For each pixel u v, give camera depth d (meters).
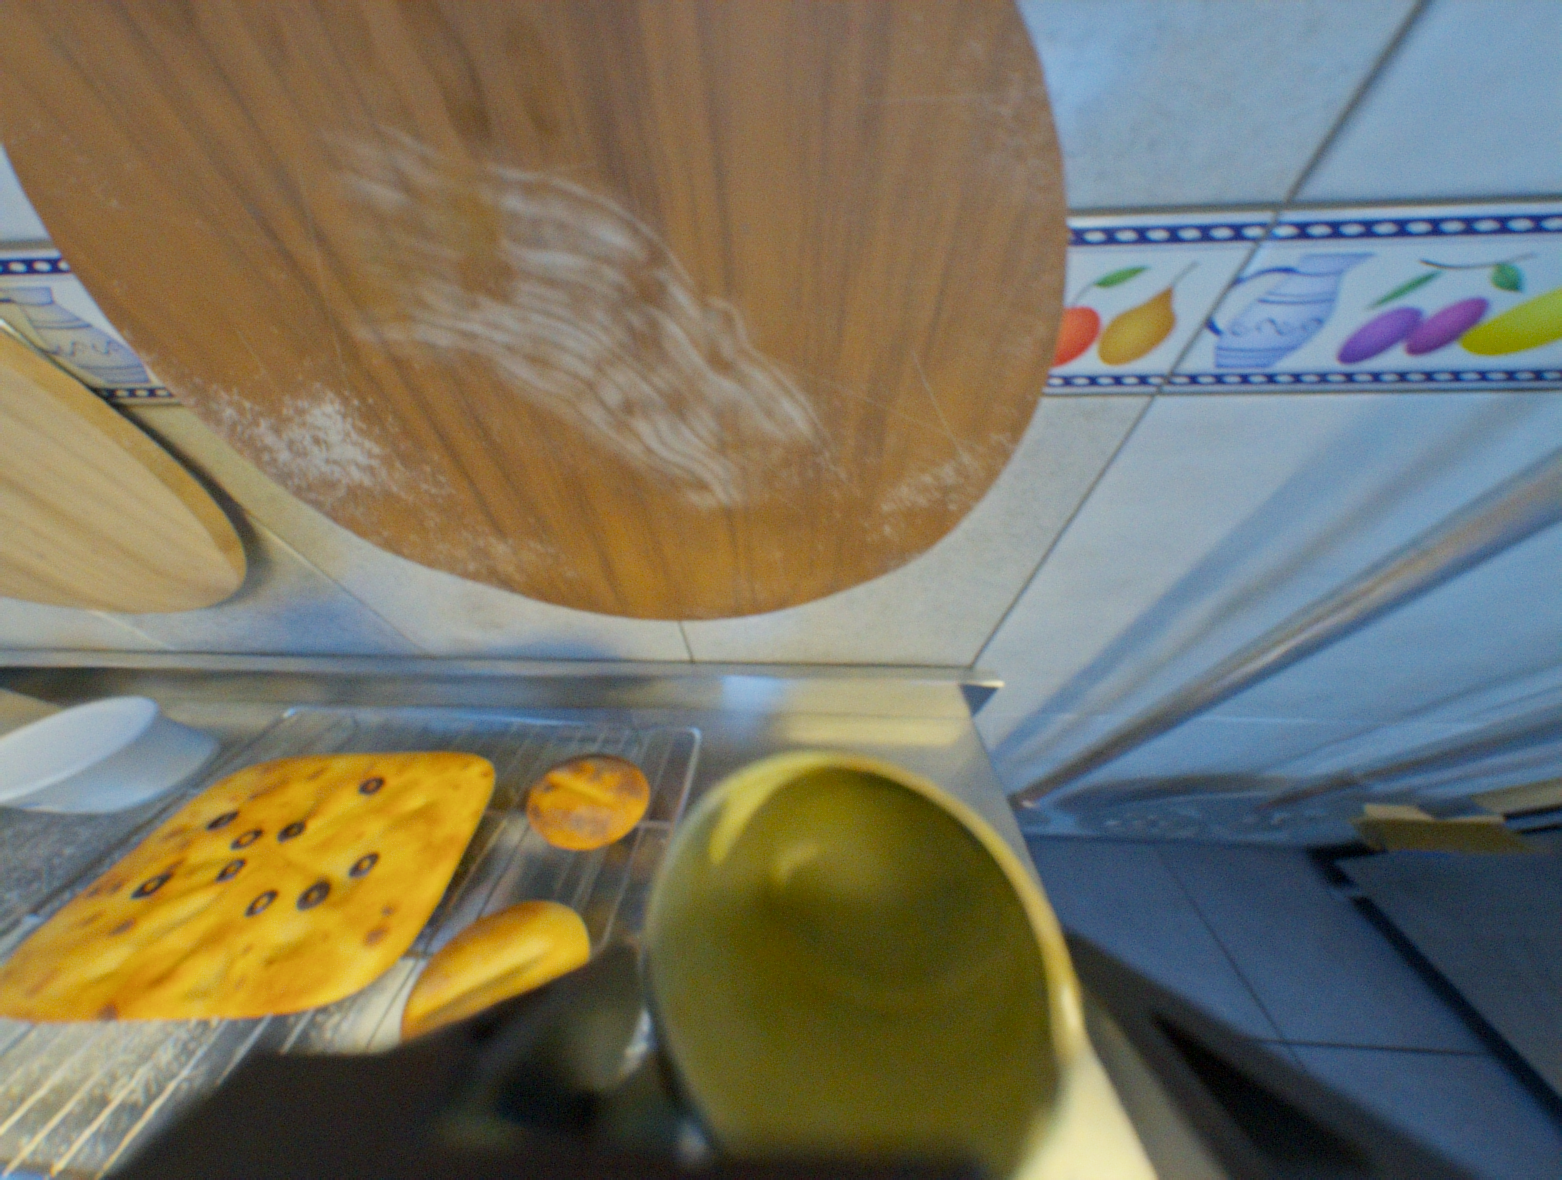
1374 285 0.156
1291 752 0.509
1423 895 0.733
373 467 0.185
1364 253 0.149
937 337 0.138
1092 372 0.184
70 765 0.301
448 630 0.368
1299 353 0.175
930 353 0.141
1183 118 0.127
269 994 0.214
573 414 0.162
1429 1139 0.620
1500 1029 0.651
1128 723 0.366
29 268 0.169
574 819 0.271
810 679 0.354
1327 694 0.396
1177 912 0.856
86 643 0.411
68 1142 0.203
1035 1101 0.058
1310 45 0.116
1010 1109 0.063
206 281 0.133
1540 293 0.156
